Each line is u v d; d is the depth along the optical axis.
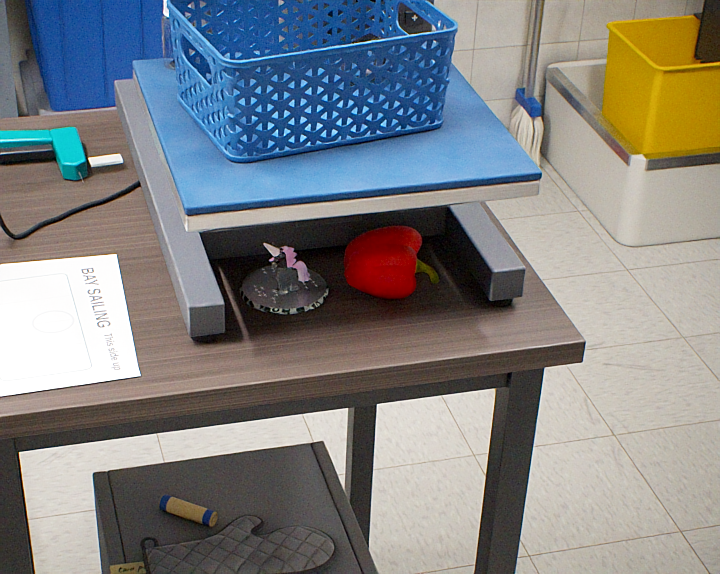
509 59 3.768
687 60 3.712
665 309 3.257
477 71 3.766
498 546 1.716
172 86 1.616
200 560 1.837
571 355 1.524
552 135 3.802
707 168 3.390
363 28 1.646
